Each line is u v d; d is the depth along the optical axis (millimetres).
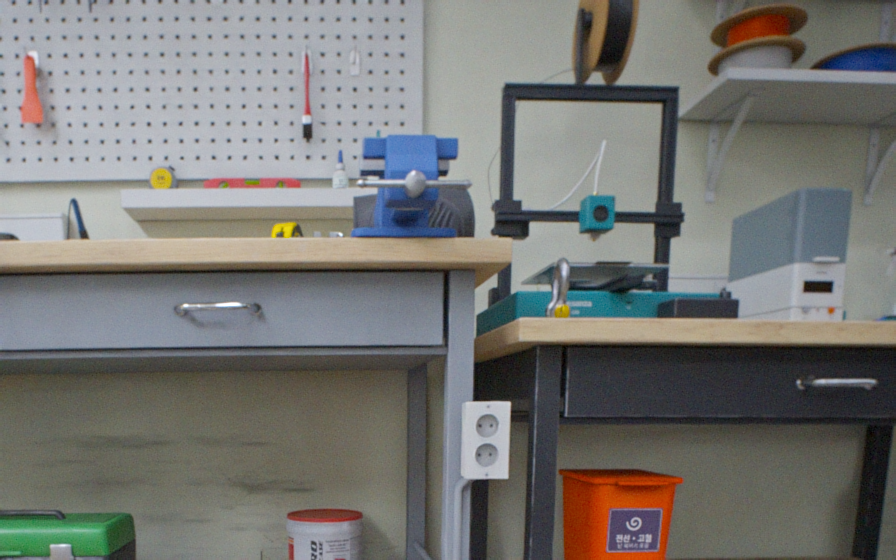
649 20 1752
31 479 1920
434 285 1242
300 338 1252
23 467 1914
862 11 1761
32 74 1683
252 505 1952
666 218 1532
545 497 1340
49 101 1727
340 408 1910
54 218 1751
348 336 1254
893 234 1866
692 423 1334
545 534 1353
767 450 1966
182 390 1889
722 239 1857
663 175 1536
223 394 1894
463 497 1315
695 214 1843
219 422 1908
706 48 1768
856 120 1781
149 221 1807
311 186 1804
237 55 1721
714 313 1336
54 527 1401
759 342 1242
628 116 1793
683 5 1747
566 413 1310
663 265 1430
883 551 2031
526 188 1820
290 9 1705
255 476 1937
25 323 1233
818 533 2015
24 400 1881
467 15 1739
